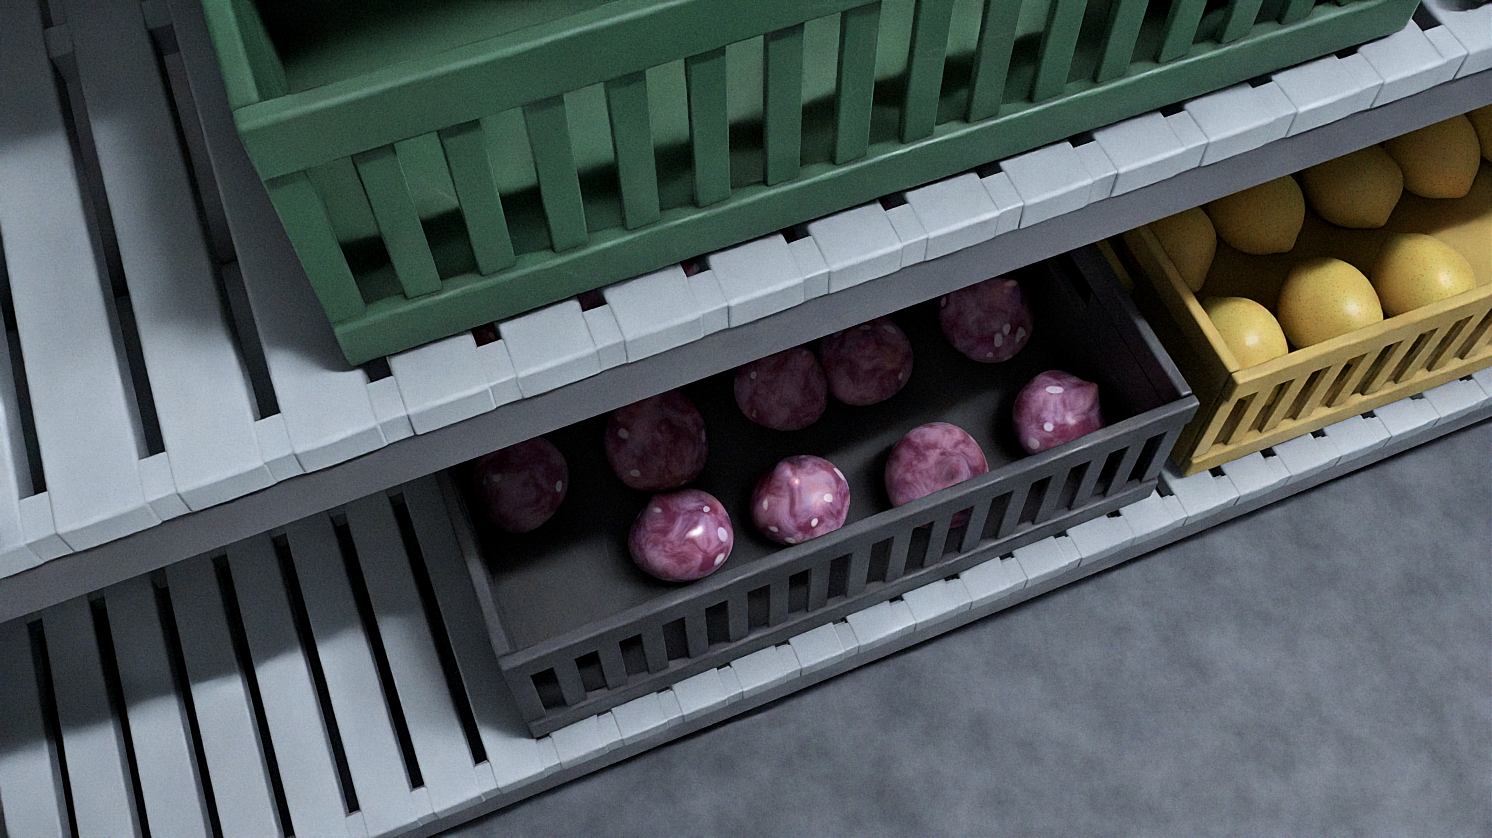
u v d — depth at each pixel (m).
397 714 1.004
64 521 0.439
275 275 0.483
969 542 0.828
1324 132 0.541
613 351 0.474
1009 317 0.895
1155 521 0.876
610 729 0.815
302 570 0.864
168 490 0.444
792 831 0.962
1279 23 0.501
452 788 0.799
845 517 0.843
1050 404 0.855
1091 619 1.035
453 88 0.375
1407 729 0.994
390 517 0.881
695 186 0.454
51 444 0.452
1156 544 0.908
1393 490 1.085
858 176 0.476
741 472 0.888
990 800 0.971
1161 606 1.040
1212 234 0.920
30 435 0.911
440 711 0.820
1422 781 0.976
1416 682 1.010
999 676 1.014
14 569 0.444
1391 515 1.074
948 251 0.503
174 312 0.476
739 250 0.487
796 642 0.840
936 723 0.998
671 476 0.857
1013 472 0.759
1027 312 0.905
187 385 0.462
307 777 0.802
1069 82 0.516
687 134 0.505
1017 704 1.004
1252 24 0.494
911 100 0.458
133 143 0.512
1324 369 0.831
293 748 0.810
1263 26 0.501
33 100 0.522
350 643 0.841
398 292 0.472
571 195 0.434
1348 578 1.050
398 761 0.806
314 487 0.475
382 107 0.371
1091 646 1.025
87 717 0.820
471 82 0.376
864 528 0.744
